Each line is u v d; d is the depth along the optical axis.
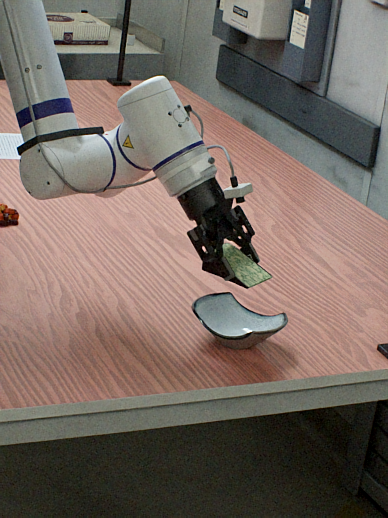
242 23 3.727
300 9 3.617
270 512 3.336
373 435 3.414
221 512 3.307
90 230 2.635
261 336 2.135
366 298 2.480
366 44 3.426
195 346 2.180
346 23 3.505
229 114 4.146
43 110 2.091
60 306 2.262
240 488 3.432
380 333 2.330
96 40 4.325
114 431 2.006
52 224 2.639
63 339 2.139
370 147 3.405
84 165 2.107
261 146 3.381
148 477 3.426
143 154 2.134
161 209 2.811
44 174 2.075
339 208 2.978
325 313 2.385
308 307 2.402
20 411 1.903
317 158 3.688
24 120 2.104
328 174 3.642
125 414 2.002
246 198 2.958
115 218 2.721
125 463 3.479
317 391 2.158
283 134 3.850
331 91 3.598
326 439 3.712
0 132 3.205
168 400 2.015
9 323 2.169
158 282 2.423
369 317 2.394
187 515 3.273
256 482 3.472
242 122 4.072
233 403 2.088
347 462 3.486
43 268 2.414
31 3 2.113
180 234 2.680
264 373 2.116
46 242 2.541
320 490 3.472
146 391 2.003
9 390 1.946
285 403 2.137
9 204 2.719
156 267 2.492
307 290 2.480
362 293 2.502
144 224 2.709
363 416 3.404
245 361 2.150
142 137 2.113
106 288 2.364
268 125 3.927
